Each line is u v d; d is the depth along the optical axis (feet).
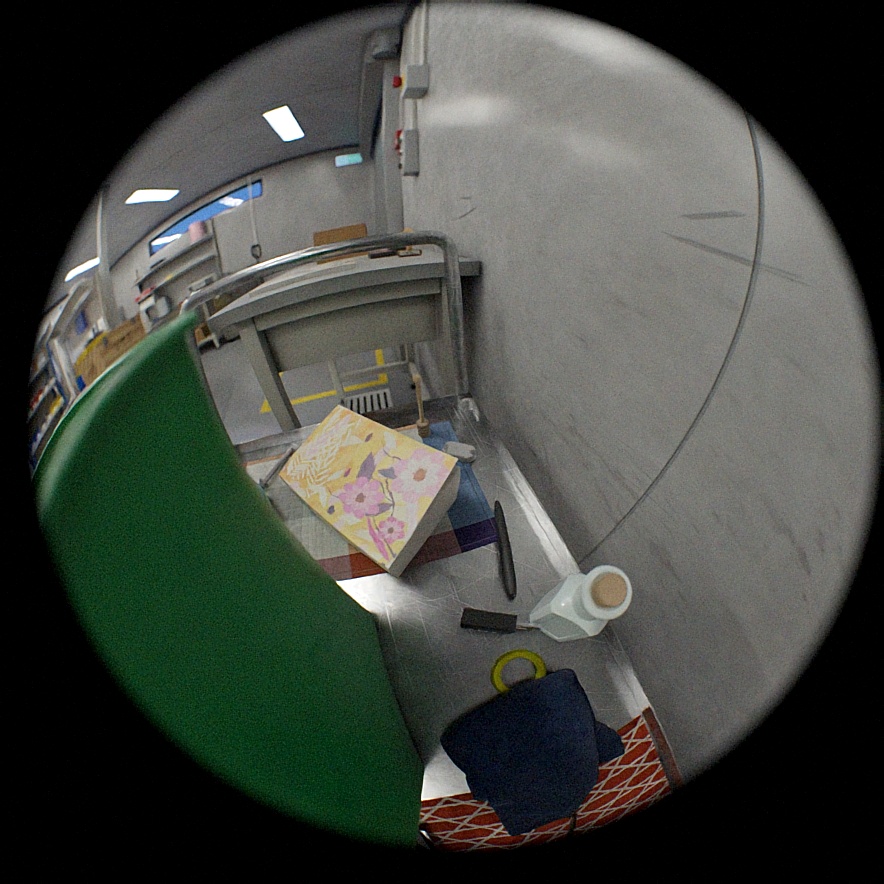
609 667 0.515
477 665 0.592
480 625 0.601
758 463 0.310
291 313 1.364
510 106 0.568
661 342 0.549
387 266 1.356
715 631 0.336
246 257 7.971
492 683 0.528
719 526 0.418
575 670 0.536
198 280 7.283
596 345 0.806
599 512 0.952
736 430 0.371
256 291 1.271
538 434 1.344
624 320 0.655
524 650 0.606
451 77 0.701
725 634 0.292
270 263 0.901
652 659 0.569
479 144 0.944
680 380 0.519
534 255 0.967
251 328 1.290
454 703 0.488
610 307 0.691
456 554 0.905
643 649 0.636
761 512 0.290
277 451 1.298
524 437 1.507
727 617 0.312
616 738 0.260
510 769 0.223
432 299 1.758
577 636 0.506
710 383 0.428
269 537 0.268
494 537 0.954
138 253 3.873
